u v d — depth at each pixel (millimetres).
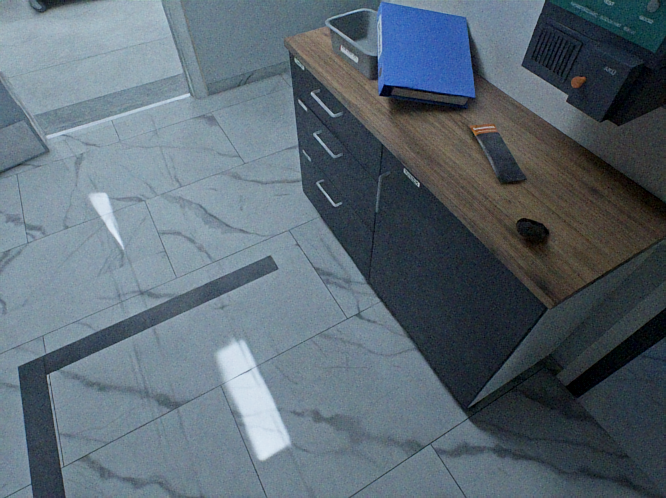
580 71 846
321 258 2057
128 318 1865
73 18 3645
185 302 1913
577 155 1145
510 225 995
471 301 1173
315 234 2149
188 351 1768
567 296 879
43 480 1479
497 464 1498
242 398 1647
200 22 2558
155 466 1503
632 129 1036
